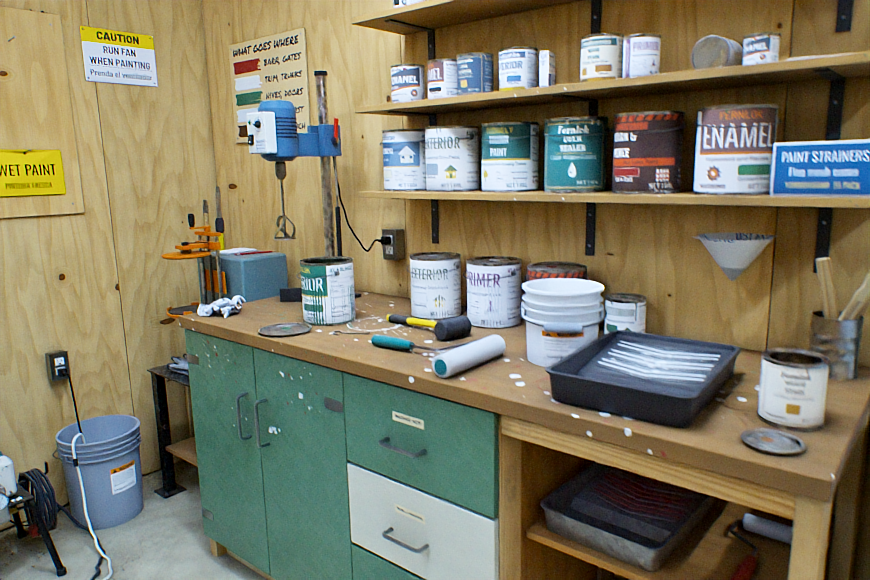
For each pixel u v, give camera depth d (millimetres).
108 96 2654
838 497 1483
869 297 1370
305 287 1981
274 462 1944
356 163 2448
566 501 1604
